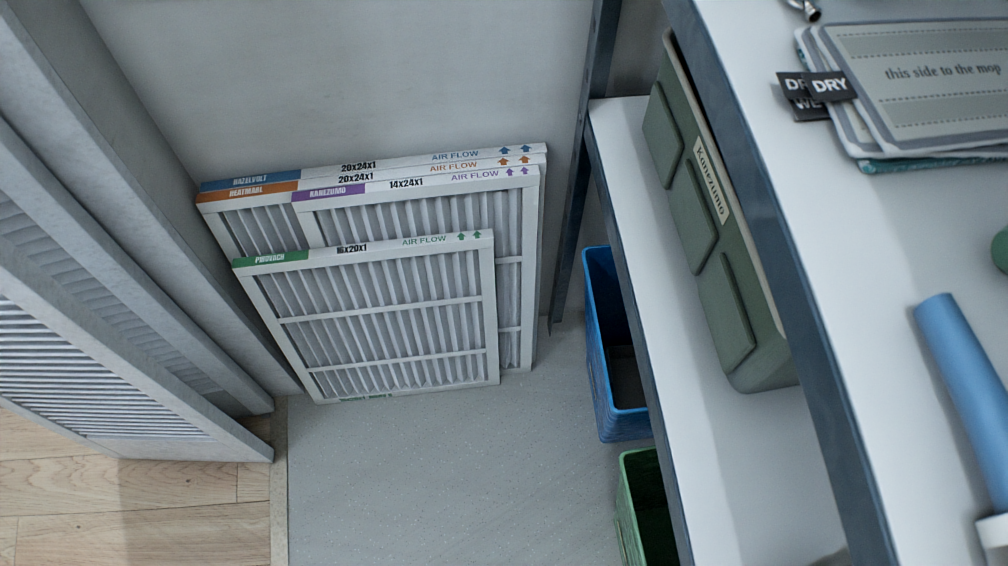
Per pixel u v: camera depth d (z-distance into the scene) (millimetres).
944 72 349
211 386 1136
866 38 360
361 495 1257
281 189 864
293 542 1215
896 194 340
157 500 1247
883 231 329
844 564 545
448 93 790
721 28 399
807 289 316
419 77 760
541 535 1222
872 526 269
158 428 1055
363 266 979
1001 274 317
